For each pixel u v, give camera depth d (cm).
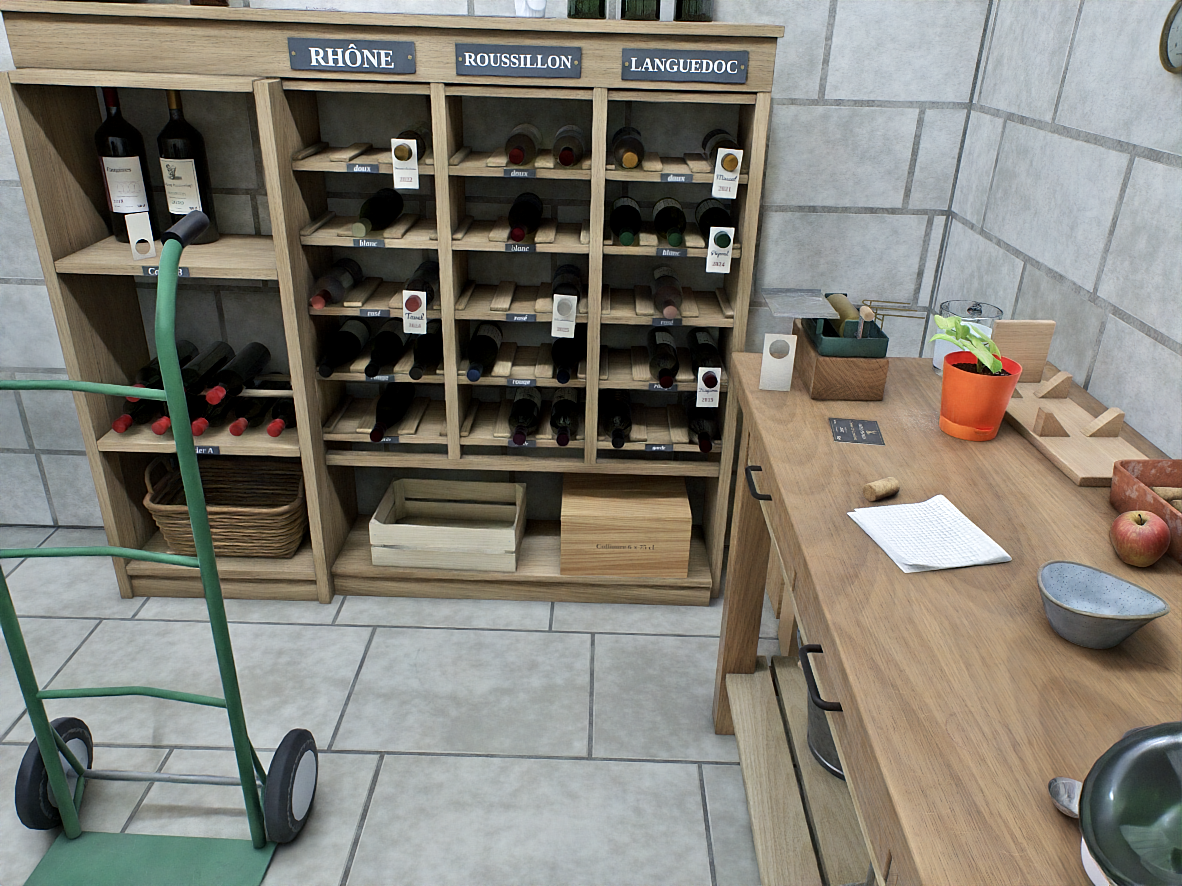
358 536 253.6
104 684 210.2
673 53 187.4
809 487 123.5
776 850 152.6
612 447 228.0
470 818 178.2
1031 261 183.6
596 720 203.3
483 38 187.3
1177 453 136.1
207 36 188.1
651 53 187.5
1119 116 154.4
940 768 78.1
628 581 238.8
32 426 256.9
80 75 184.6
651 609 241.4
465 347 233.0
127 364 233.7
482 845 172.6
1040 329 152.5
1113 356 153.5
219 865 166.5
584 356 231.9
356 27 186.8
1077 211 166.6
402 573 238.8
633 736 199.2
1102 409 151.0
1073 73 170.0
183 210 214.2
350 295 218.3
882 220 228.3
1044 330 152.6
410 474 261.6
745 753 172.2
